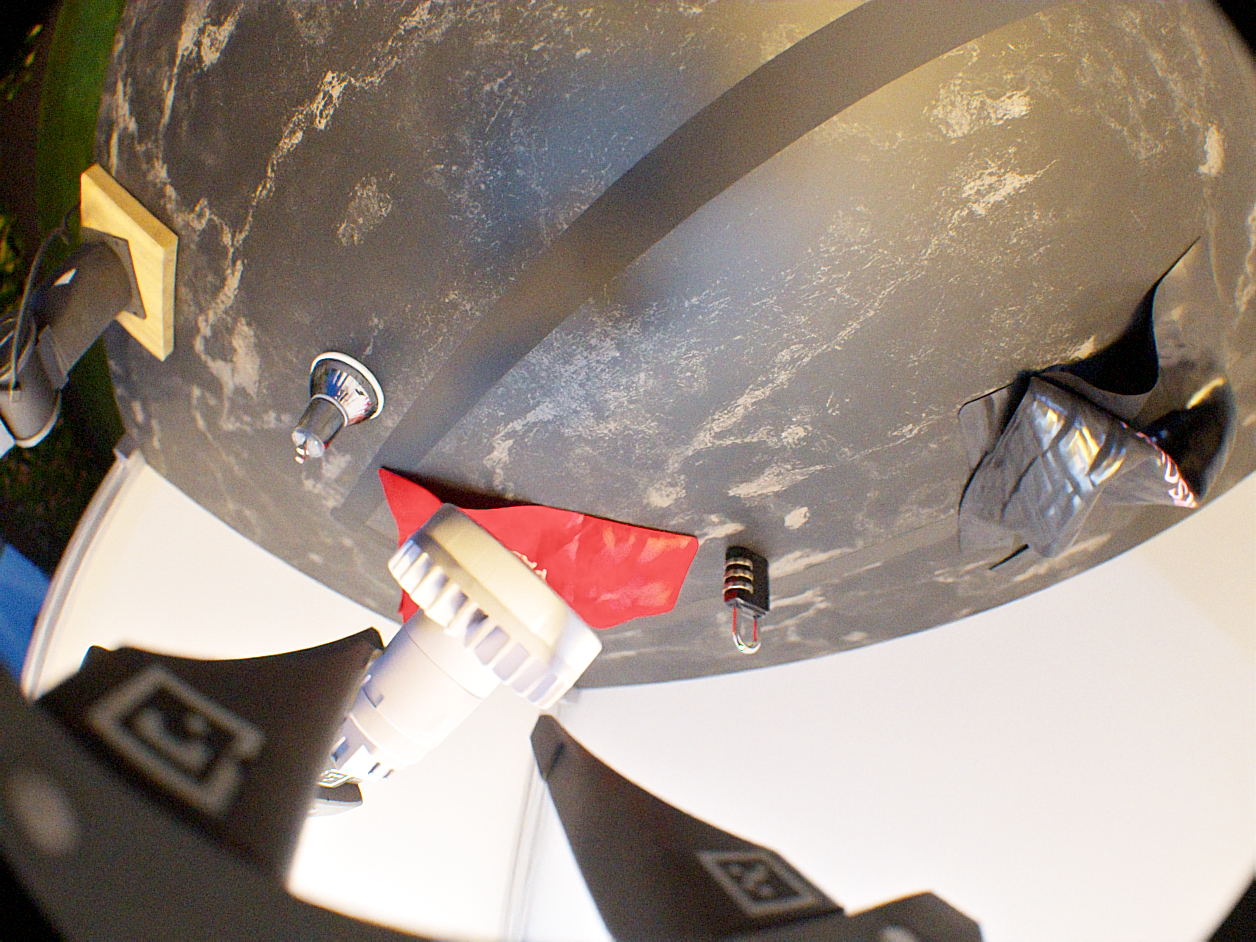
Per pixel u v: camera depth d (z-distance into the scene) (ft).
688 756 2.019
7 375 0.253
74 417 7.423
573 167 0.542
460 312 0.749
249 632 1.726
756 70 0.409
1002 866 0.776
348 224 0.617
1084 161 0.341
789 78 0.409
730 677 2.144
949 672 1.397
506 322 0.757
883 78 0.376
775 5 0.336
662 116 0.476
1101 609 1.024
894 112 0.408
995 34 0.267
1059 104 0.298
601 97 0.462
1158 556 0.894
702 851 0.208
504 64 0.428
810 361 0.738
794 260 0.606
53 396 0.447
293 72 0.392
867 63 0.367
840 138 0.456
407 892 1.607
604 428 0.931
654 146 0.509
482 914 1.797
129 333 0.823
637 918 0.167
